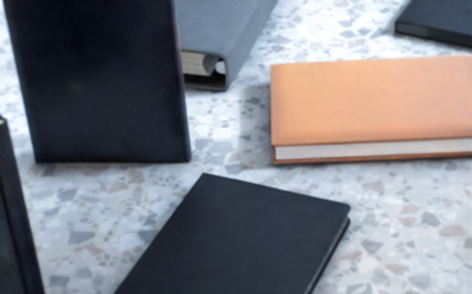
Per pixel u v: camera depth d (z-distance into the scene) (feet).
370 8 4.468
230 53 4.007
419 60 3.965
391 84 3.857
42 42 3.518
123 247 3.438
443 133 3.632
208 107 3.998
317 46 4.271
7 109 4.069
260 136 3.842
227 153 3.778
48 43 3.518
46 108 3.661
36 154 3.777
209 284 3.203
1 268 3.086
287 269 3.234
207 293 3.174
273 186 3.624
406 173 3.633
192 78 4.124
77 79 3.586
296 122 3.718
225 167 3.719
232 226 3.394
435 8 4.324
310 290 3.230
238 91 4.066
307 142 3.645
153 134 3.686
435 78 3.869
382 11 4.444
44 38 3.509
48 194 3.666
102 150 3.740
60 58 3.546
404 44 4.243
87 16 3.451
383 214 3.481
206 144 3.825
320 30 4.361
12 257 3.008
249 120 3.920
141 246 3.436
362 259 3.328
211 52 3.975
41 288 3.077
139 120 3.659
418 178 3.609
